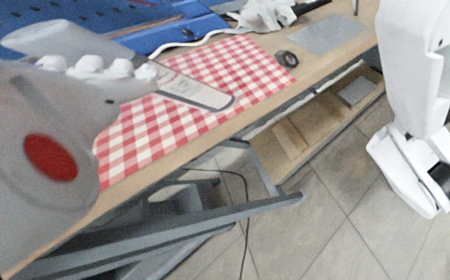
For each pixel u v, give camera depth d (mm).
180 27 491
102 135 318
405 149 581
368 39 518
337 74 1409
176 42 501
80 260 304
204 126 321
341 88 1191
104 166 280
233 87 389
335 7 692
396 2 113
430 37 98
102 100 128
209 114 339
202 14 510
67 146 78
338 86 1206
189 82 284
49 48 182
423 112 171
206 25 525
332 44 504
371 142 708
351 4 708
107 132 322
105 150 298
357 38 523
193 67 443
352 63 1488
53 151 71
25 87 92
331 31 558
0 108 59
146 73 203
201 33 527
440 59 100
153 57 473
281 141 921
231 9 603
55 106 100
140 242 366
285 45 507
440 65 105
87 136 112
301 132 952
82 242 305
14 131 60
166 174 301
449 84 148
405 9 106
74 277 455
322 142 913
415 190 580
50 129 74
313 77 425
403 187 588
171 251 680
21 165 58
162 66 258
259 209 636
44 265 270
